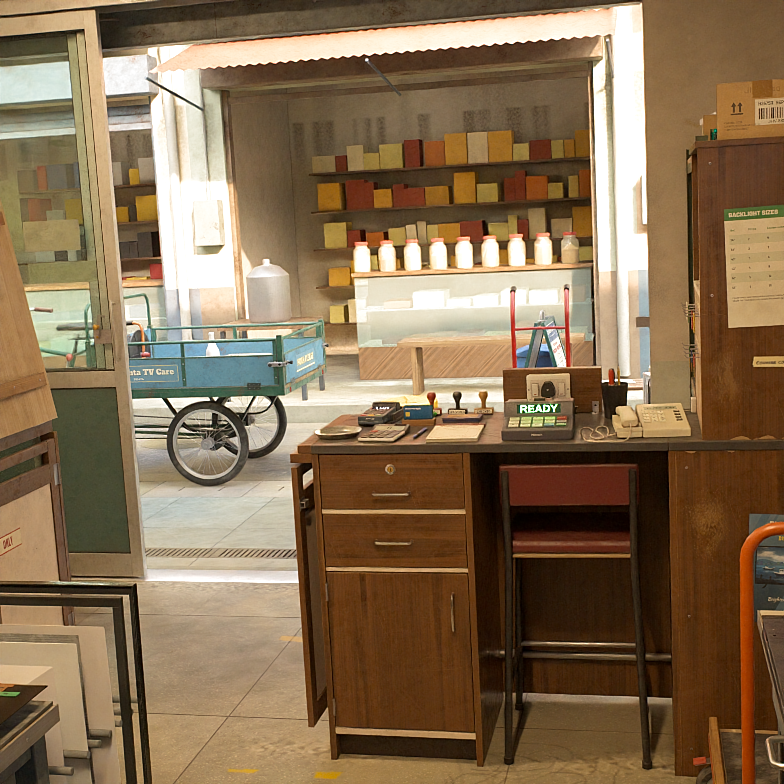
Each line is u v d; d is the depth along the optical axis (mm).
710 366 3039
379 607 3324
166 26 5111
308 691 3394
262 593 4981
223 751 3516
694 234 3442
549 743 3454
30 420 3811
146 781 2307
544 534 3345
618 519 3460
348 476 3283
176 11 5092
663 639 3649
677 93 4461
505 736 3334
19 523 3747
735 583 3105
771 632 1930
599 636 3690
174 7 5091
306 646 3374
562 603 3698
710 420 3060
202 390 6889
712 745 2898
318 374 7501
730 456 3057
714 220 2981
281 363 6754
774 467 3038
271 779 3324
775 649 1857
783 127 2957
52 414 3949
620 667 3691
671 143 4494
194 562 5489
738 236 2974
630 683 3692
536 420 3238
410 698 3347
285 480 7100
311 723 3408
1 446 3676
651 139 4506
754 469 3050
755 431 3040
